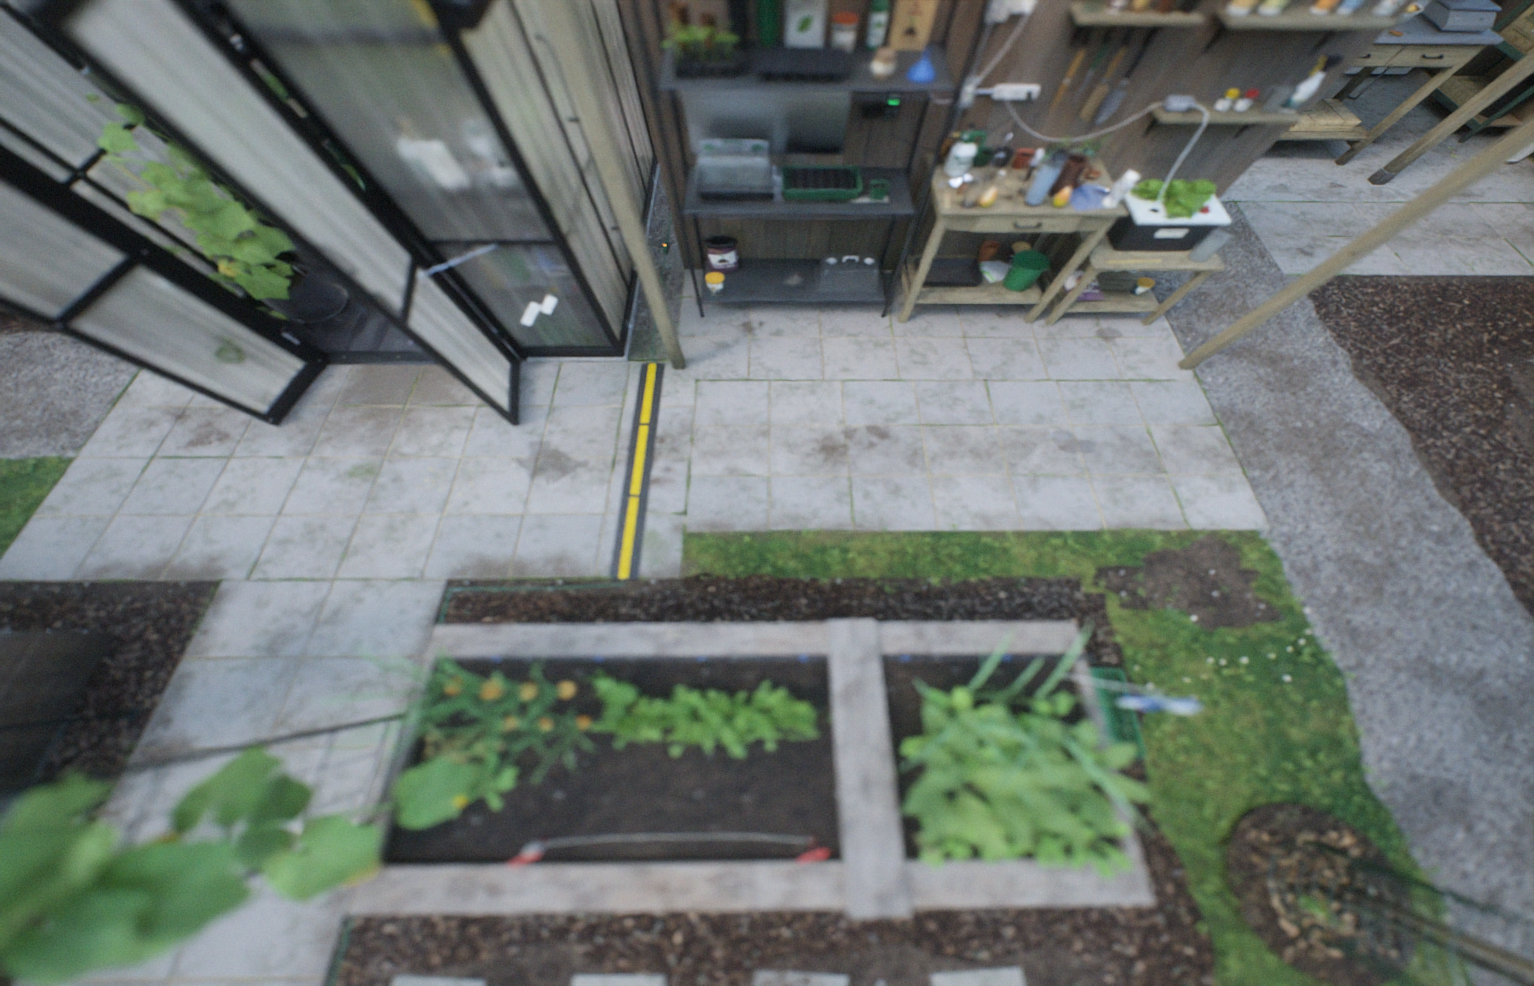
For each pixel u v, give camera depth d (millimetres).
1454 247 3447
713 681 1689
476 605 2245
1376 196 3705
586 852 1467
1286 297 2314
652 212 3515
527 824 1499
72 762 1948
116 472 2538
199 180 2476
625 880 1409
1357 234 3501
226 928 1722
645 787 1542
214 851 1022
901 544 2400
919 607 2260
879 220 2863
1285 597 2282
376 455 2599
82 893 918
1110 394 2829
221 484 2512
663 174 2574
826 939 1726
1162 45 2029
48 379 2806
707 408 2757
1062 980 1682
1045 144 2431
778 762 1576
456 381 2826
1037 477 2576
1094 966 1700
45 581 2277
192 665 2115
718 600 2266
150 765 1136
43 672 1952
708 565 2322
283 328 2628
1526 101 3829
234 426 2672
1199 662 2143
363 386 2804
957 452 2641
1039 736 1491
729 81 1828
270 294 2730
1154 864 1832
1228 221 2425
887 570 2339
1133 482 2567
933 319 3085
